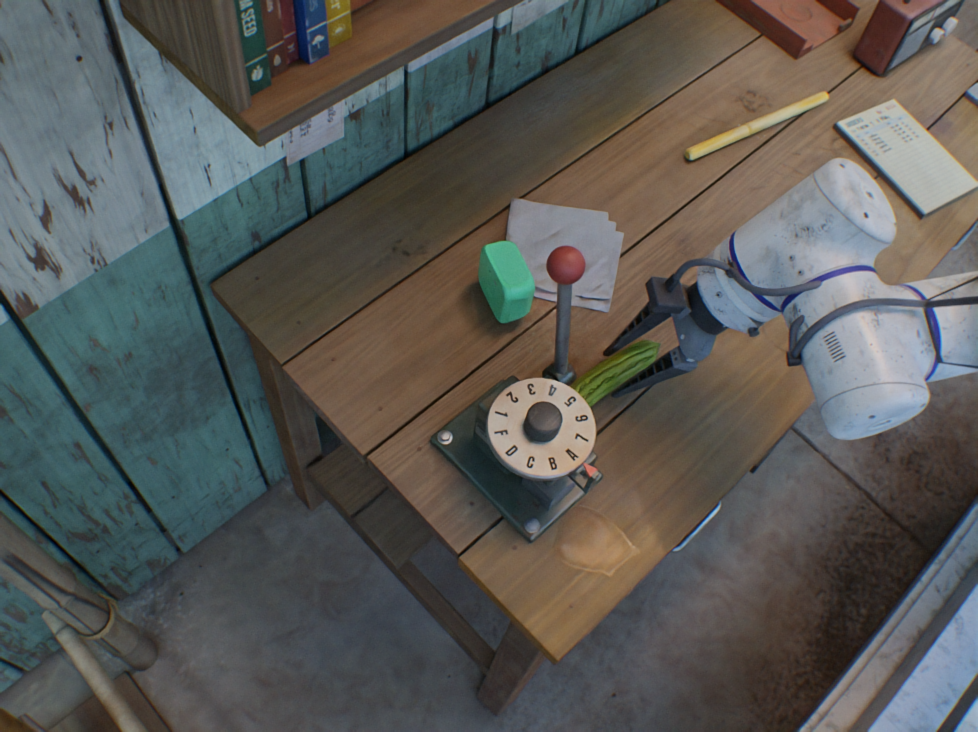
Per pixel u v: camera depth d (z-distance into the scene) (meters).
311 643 1.632
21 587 1.087
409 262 1.159
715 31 1.453
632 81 1.370
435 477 1.009
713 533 1.800
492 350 1.100
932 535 1.825
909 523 1.837
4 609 1.303
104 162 0.869
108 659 1.582
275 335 1.089
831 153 1.325
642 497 1.014
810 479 1.876
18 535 1.012
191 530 1.603
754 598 1.733
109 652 1.453
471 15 0.763
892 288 0.806
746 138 1.325
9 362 0.959
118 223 0.944
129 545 1.467
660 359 0.992
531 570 0.961
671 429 1.061
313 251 1.158
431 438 1.020
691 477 1.031
